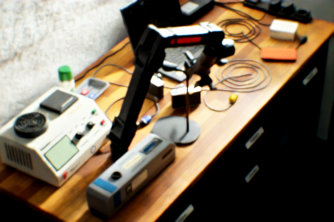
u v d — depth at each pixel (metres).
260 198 2.914
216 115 2.453
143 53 2.118
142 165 2.122
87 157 2.262
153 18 2.760
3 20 2.249
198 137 2.359
